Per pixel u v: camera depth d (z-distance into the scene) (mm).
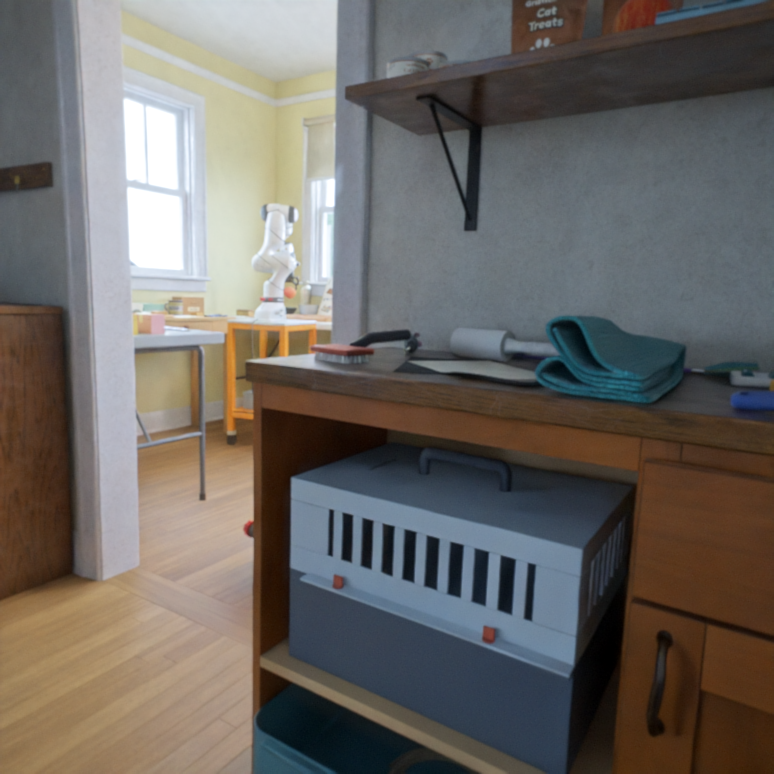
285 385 870
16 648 1551
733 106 891
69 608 1745
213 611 1747
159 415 3915
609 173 989
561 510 836
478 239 1122
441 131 989
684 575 607
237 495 2737
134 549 1998
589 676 814
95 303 1791
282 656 986
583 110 982
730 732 608
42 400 1812
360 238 1235
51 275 1884
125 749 1225
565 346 673
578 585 716
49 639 1592
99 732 1269
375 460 1055
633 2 790
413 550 1192
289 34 3657
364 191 1222
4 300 2047
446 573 811
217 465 3195
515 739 783
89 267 1769
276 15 3418
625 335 869
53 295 1890
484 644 767
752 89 874
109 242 1808
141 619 1696
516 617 764
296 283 4185
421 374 813
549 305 1064
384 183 1216
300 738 1080
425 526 821
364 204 1226
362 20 1178
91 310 1787
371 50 1192
